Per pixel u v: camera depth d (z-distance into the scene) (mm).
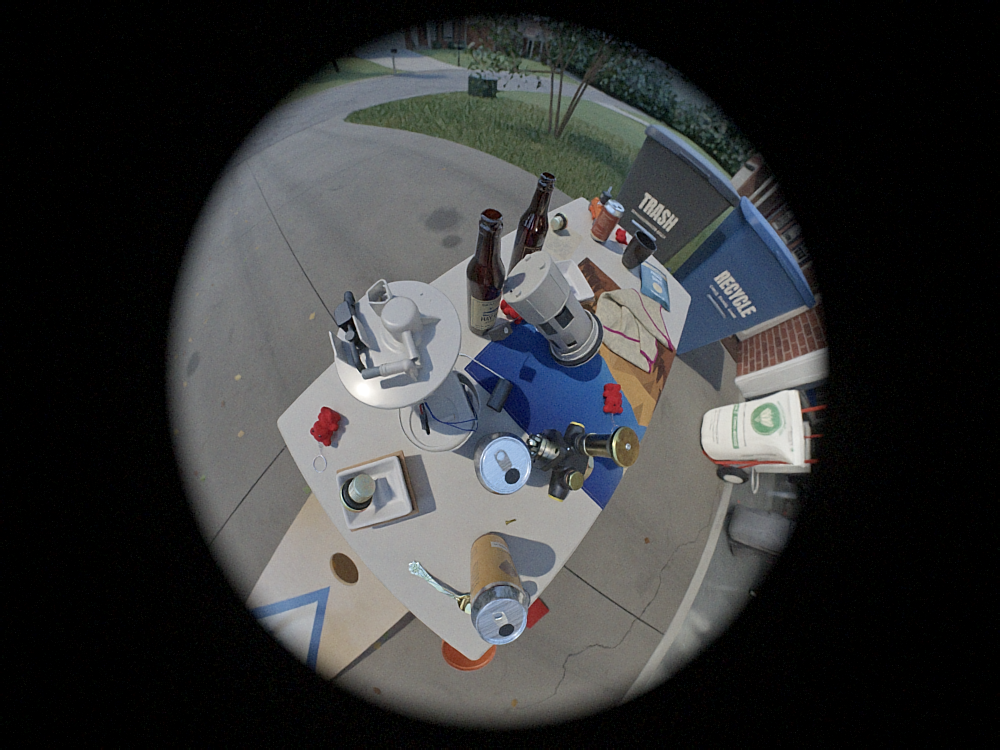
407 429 228
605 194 517
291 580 519
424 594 248
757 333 1492
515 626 143
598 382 410
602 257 547
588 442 269
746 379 1414
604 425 382
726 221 841
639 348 450
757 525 788
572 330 302
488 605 148
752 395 1413
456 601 252
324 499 268
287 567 529
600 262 537
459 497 309
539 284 234
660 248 1025
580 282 439
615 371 425
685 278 1054
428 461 319
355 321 152
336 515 264
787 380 1050
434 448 226
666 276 582
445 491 309
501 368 387
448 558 275
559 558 296
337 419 298
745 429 905
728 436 1006
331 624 494
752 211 548
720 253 772
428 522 289
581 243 551
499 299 313
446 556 275
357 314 173
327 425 287
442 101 3936
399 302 155
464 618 243
